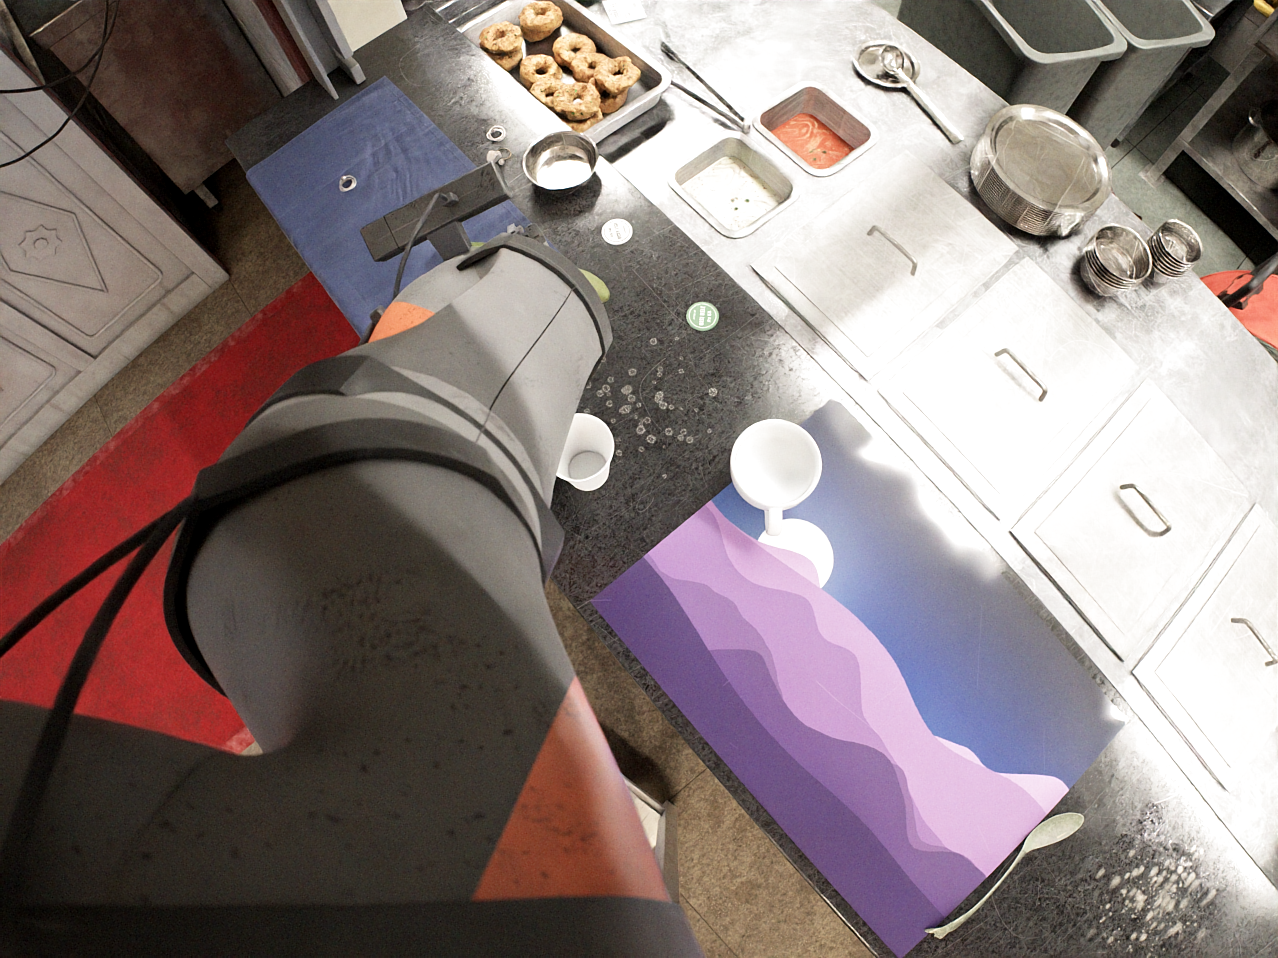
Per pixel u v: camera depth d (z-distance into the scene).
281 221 0.873
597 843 0.135
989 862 0.634
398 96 0.928
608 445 0.710
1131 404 0.914
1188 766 0.779
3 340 1.586
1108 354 0.935
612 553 0.738
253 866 0.093
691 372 0.791
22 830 0.075
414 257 0.847
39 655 1.736
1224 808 0.759
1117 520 0.868
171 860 0.087
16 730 0.097
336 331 1.980
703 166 1.086
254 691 0.187
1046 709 0.674
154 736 0.118
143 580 1.792
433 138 0.901
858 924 0.625
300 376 0.250
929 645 0.699
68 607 1.775
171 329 2.019
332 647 0.164
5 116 1.211
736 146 1.077
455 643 0.165
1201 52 2.019
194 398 1.942
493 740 0.144
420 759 0.133
